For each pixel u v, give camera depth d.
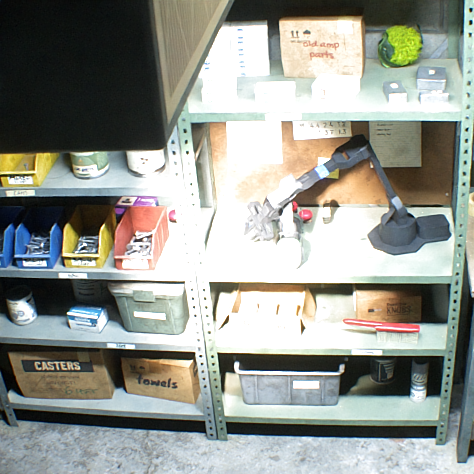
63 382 3.351
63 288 3.458
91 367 3.297
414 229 2.940
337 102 2.575
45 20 0.724
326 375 3.162
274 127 3.068
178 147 2.655
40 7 0.718
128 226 3.082
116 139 0.780
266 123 3.064
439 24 2.795
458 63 2.797
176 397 3.338
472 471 3.065
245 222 2.887
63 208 3.121
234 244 3.050
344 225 3.101
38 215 3.167
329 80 2.612
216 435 3.325
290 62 2.744
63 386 3.364
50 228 3.193
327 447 3.257
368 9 2.802
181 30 0.837
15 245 2.992
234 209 3.261
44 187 2.813
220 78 2.601
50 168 2.924
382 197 3.162
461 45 2.821
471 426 2.996
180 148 2.673
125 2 0.706
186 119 2.599
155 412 3.307
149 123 0.766
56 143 0.790
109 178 2.828
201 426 3.416
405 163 3.073
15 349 3.292
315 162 3.123
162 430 3.411
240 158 3.155
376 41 2.860
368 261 2.891
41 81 0.757
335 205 3.231
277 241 3.045
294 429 3.359
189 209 2.773
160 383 3.320
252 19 2.880
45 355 3.280
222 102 2.637
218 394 3.387
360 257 2.916
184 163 2.683
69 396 3.391
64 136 0.785
